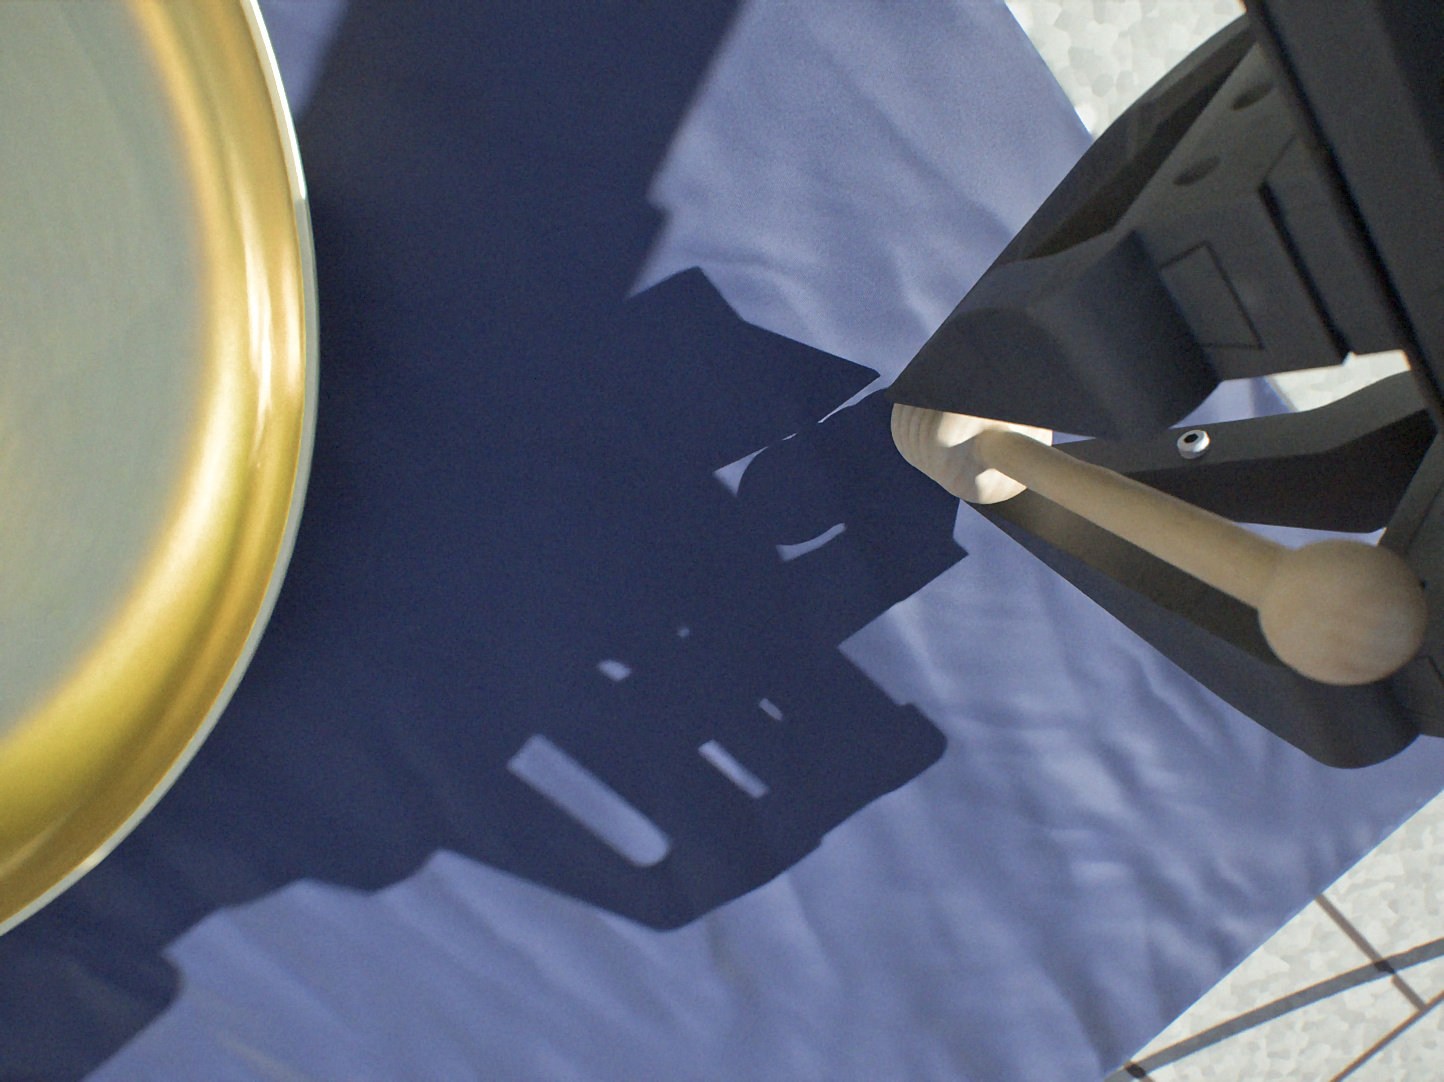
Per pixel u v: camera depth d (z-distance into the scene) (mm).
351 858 197
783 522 189
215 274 158
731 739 201
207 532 168
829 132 170
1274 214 85
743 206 171
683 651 194
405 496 177
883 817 212
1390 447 139
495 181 164
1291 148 85
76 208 154
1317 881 234
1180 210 90
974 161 174
